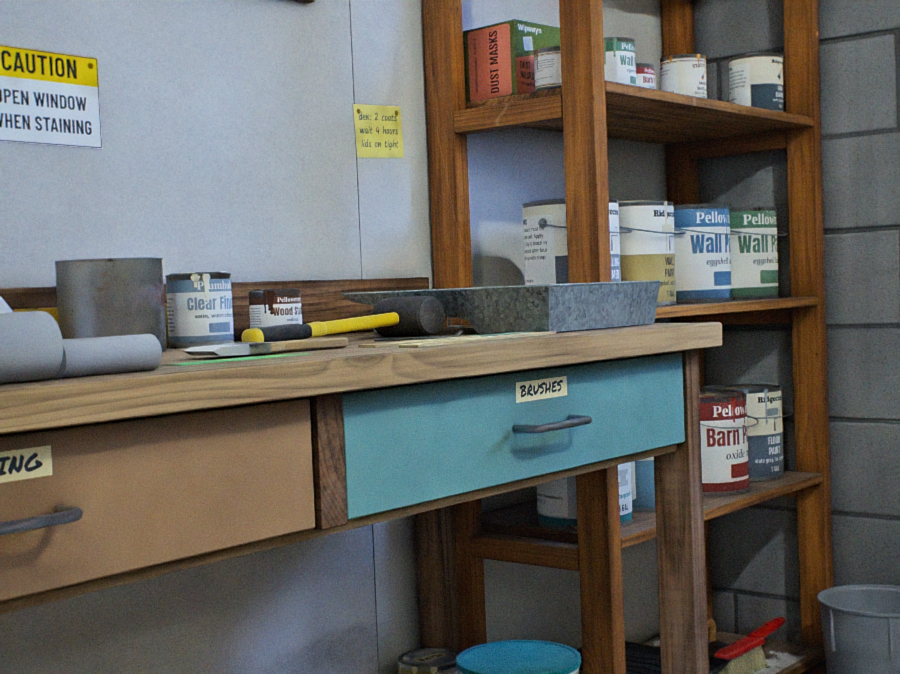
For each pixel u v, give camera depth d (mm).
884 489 2715
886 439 2706
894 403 2691
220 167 1944
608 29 2775
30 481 1062
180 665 1884
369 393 1375
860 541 2755
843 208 2736
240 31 1976
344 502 1339
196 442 1195
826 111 2748
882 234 2685
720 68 2906
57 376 1109
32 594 1067
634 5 2856
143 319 1597
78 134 1752
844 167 2730
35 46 1705
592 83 2074
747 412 2666
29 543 1062
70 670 1742
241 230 1975
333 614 2126
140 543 1146
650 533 2203
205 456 1203
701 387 2774
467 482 1503
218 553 1235
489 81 2285
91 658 1767
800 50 2726
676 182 2934
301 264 2072
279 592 2033
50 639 1718
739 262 2654
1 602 1060
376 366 1334
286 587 2045
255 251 1997
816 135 2727
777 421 2695
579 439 1682
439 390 1464
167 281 1737
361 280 2147
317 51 2102
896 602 2673
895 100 2654
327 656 2115
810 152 2725
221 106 1946
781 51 2810
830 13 2730
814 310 2739
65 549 1088
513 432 1572
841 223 2741
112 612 1793
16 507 1053
